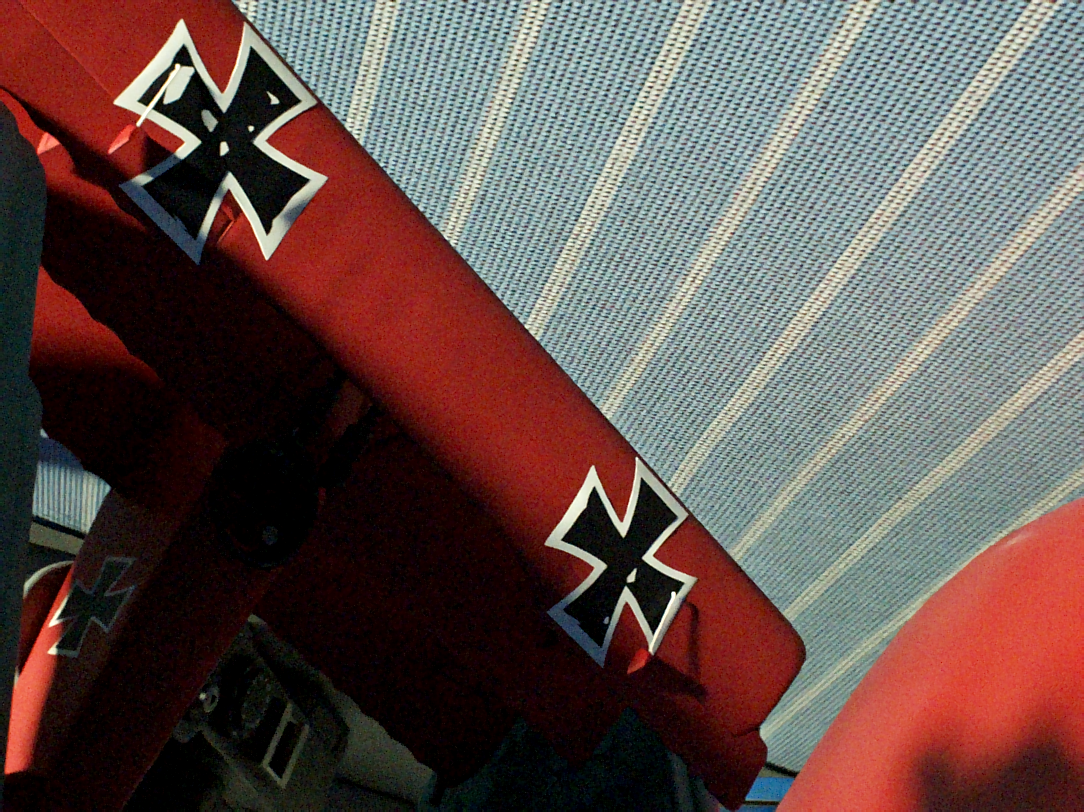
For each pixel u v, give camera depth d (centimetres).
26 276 11.7
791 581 46.7
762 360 38.1
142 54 13.2
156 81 13.3
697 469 42.8
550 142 33.5
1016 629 31.3
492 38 31.4
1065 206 31.5
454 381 15.0
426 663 17.8
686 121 32.0
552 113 32.8
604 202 34.7
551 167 34.2
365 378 14.5
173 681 14.4
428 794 18.8
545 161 34.0
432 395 14.9
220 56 13.6
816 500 42.7
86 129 13.0
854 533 43.6
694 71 30.9
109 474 15.8
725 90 31.1
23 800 13.7
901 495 41.5
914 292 34.7
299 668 62.1
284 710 58.2
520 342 15.5
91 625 14.6
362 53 32.6
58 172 14.1
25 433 11.0
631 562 16.2
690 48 30.4
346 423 15.7
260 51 13.9
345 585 17.2
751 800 57.6
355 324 14.4
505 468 15.3
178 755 57.3
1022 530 35.1
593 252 36.2
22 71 12.7
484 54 31.8
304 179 14.1
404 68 32.7
